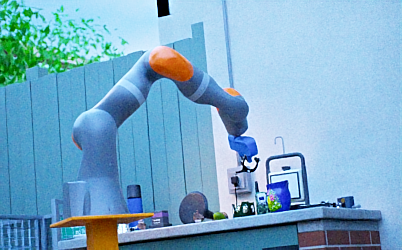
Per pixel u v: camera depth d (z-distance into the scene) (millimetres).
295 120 4224
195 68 3870
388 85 3989
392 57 3993
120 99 3713
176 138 4594
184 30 7184
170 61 3758
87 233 3625
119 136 4803
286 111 4255
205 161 4483
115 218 3519
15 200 5169
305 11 4257
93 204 3536
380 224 3941
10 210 5179
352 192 4029
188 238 3818
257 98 4349
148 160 4676
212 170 4455
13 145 5224
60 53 12776
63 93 5054
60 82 5076
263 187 4279
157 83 4702
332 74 4145
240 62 4424
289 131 4235
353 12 4120
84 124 3604
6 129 5265
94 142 3578
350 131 4066
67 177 4972
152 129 4688
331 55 4158
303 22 4256
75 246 4112
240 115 3946
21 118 5206
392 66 3989
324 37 4187
